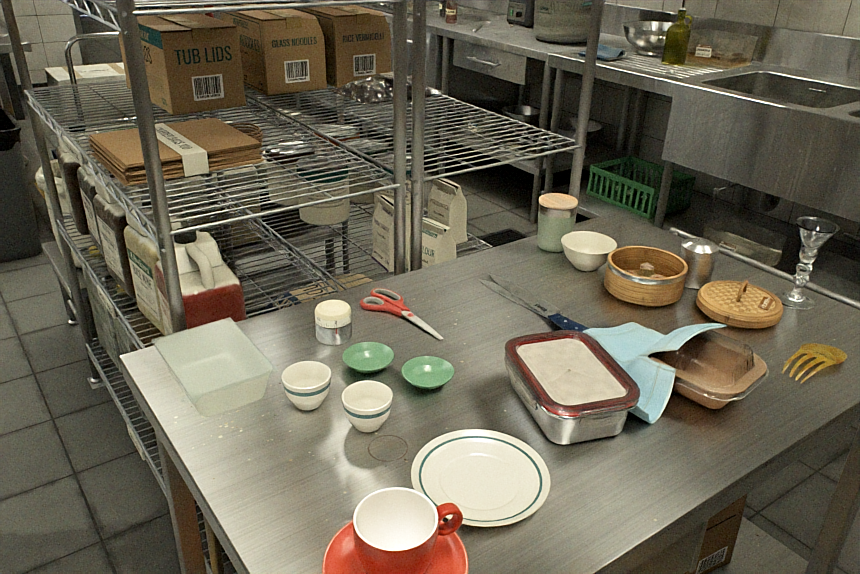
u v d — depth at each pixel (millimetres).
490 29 3965
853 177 2432
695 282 1447
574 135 3889
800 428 1070
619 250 1462
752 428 1067
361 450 1001
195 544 1365
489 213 3935
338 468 968
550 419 998
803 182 2572
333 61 2124
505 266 1525
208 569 1614
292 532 869
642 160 3688
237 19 2070
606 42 3668
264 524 879
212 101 1873
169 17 1912
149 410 1089
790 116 2528
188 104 1839
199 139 1508
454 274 1486
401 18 1293
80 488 2040
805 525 1987
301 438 1021
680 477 971
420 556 747
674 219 3386
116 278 1802
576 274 1500
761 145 2663
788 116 2534
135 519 1944
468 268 1512
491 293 1417
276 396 1105
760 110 2610
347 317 1224
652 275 1414
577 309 1369
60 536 1889
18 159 3123
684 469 985
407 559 740
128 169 1365
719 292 1376
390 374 1164
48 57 5845
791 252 3087
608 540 871
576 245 1556
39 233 3550
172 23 1857
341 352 1218
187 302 1345
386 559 737
